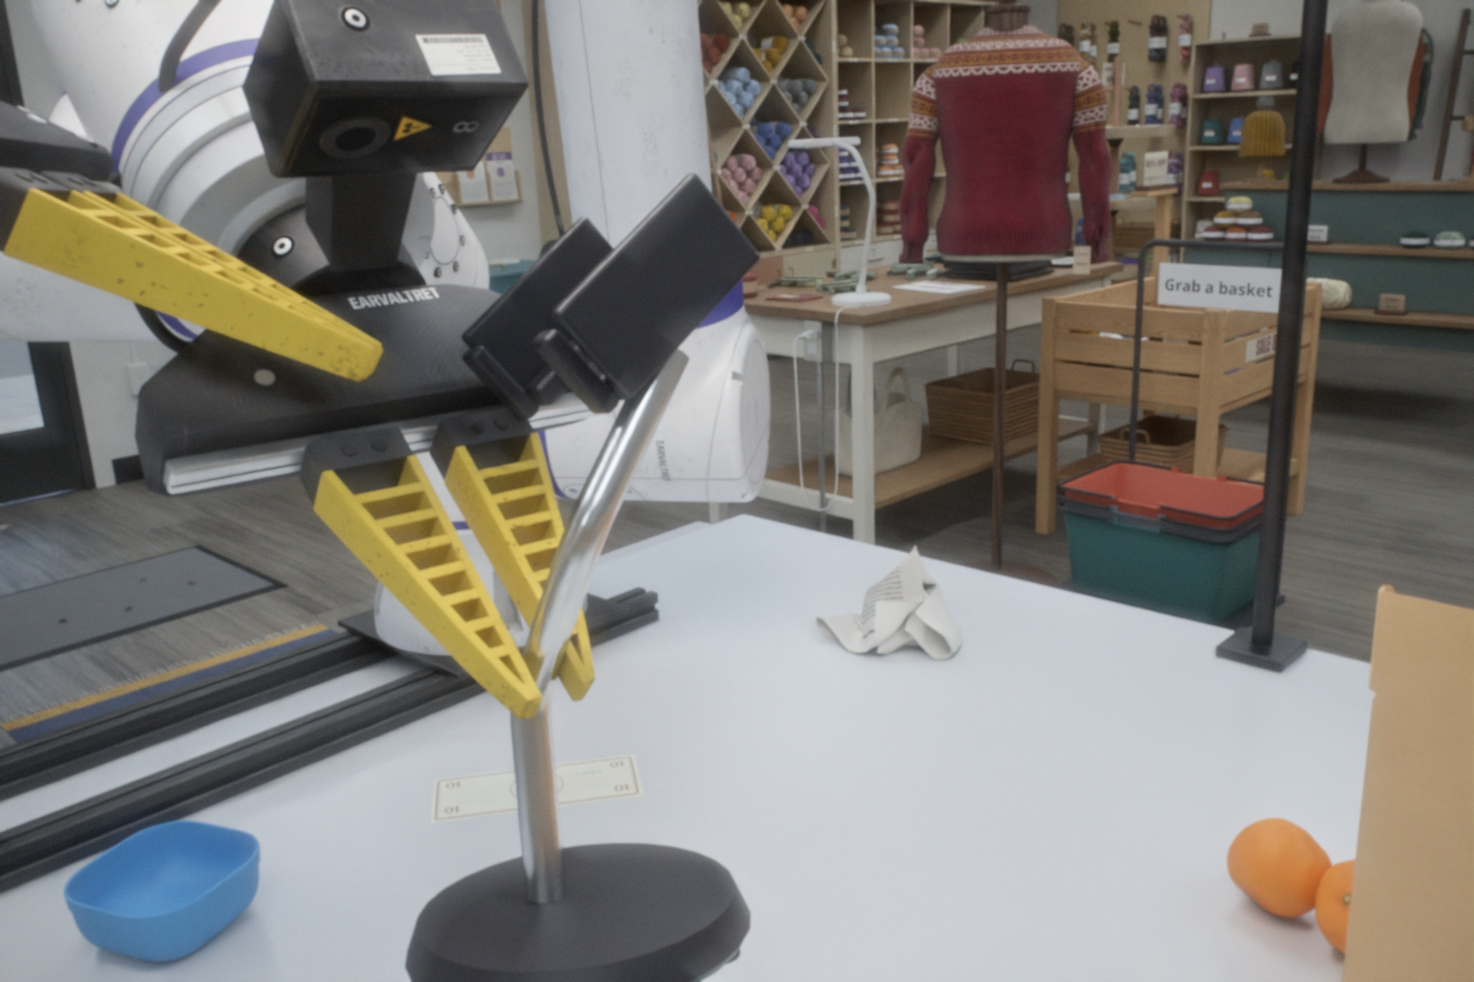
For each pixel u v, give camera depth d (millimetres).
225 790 956
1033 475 4590
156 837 838
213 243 414
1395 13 4950
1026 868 832
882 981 729
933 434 4388
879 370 6623
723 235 355
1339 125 5176
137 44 421
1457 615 483
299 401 371
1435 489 4241
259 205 408
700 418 1033
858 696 1090
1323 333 5110
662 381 352
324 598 3634
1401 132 5071
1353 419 5217
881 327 3543
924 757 982
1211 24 7581
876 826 889
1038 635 1203
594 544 345
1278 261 5311
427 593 357
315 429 379
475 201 5819
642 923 355
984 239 3169
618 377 339
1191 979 720
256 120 364
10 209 312
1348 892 715
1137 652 1157
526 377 405
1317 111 1003
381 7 349
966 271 4048
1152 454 3714
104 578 3856
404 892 833
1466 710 489
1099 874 823
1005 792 927
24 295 584
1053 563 3686
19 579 3898
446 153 385
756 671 1148
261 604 3606
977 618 1249
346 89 336
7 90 4469
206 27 420
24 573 3952
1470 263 4800
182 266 329
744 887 824
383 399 386
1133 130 5712
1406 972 532
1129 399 3652
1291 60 7292
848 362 3548
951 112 3126
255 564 3951
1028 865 835
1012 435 4299
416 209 450
